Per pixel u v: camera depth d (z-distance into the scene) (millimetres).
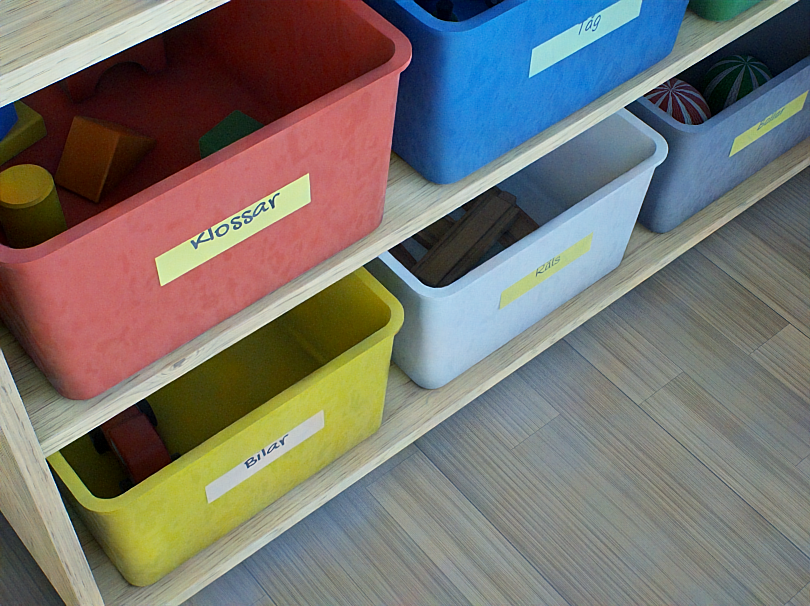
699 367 1180
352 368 929
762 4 1014
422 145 849
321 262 824
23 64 535
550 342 1125
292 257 793
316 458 997
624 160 1103
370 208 817
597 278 1149
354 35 767
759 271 1258
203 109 916
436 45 763
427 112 817
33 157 881
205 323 777
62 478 838
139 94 925
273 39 854
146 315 728
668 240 1194
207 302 762
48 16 556
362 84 711
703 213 1218
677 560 1050
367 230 834
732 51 1338
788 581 1040
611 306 1226
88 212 848
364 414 1001
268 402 880
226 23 900
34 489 737
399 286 984
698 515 1078
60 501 764
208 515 934
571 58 862
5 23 553
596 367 1178
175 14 573
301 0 798
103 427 1008
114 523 851
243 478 928
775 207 1316
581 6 823
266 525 991
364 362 936
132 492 832
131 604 945
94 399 754
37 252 625
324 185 761
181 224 691
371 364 947
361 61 775
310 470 1005
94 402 753
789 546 1060
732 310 1225
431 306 965
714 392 1162
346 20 766
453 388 1079
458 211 1208
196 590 966
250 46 887
